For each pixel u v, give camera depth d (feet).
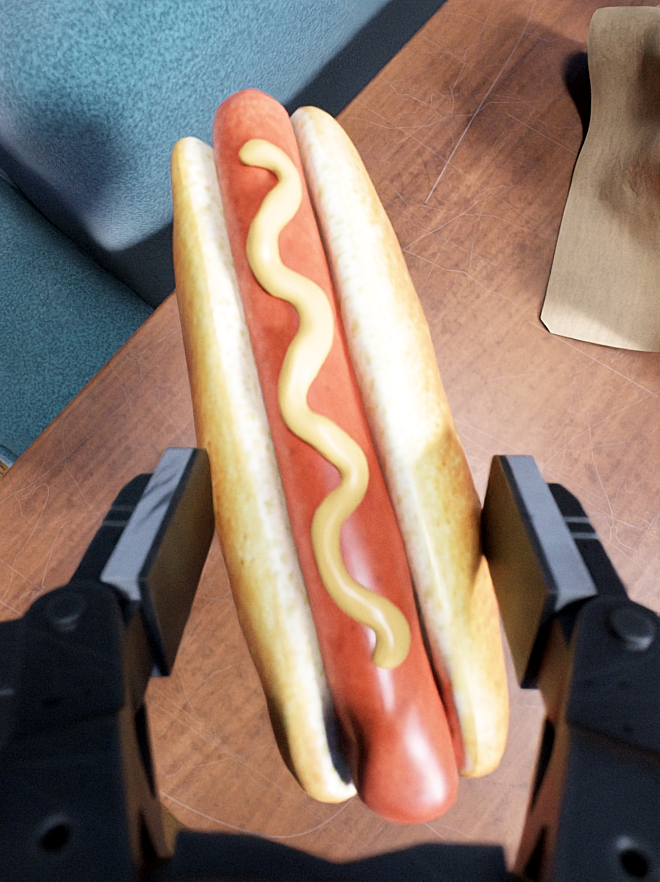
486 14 0.832
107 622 0.238
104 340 1.166
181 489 0.321
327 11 0.829
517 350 0.762
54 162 0.706
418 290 0.774
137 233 0.900
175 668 0.707
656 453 0.744
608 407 0.752
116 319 1.174
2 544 0.727
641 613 0.242
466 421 0.749
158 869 0.169
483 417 0.750
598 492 0.737
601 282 0.753
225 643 0.711
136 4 0.628
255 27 0.738
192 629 0.714
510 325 0.767
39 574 0.722
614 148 0.746
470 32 0.827
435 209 0.790
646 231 0.729
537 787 0.243
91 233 0.910
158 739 0.696
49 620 0.233
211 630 0.713
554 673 0.261
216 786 0.689
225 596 0.719
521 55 0.822
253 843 0.175
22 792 0.165
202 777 0.690
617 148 0.741
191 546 0.339
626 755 0.176
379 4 0.923
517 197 0.792
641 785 0.167
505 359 0.761
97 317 1.163
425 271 0.777
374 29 0.965
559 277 0.767
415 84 0.816
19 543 0.728
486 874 0.167
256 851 0.173
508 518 0.324
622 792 0.165
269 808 0.685
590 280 0.756
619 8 0.712
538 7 0.833
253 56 0.773
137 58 0.655
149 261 0.993
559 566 0.271
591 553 0.297
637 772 0.170
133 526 0.295
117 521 0.318
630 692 0.211
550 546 0.282
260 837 0.176
